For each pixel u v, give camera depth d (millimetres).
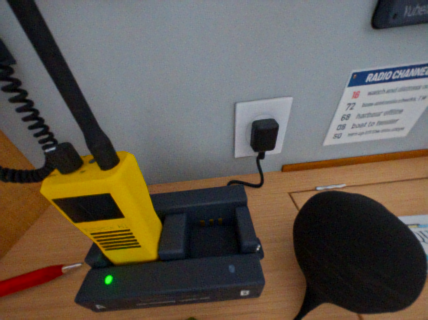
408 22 156
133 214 115
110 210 107
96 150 93
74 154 102
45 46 66
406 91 211
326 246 116
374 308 104
